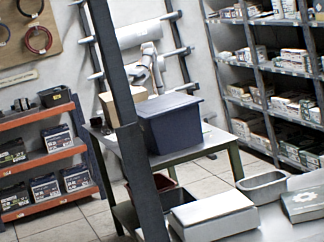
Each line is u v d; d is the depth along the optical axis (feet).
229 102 23.225
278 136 20.648
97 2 6.658
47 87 21.989
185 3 22.339
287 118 18.212
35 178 21.603
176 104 13.024
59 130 21.119
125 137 6.931
